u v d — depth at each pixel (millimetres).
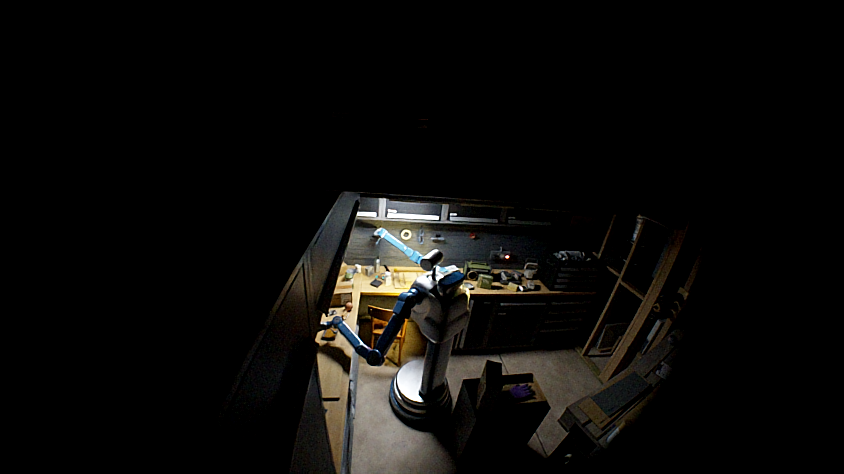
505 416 1641
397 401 2383
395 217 2691
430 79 1586
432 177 343
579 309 3097
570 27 360
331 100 1334
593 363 3044
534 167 352
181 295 419
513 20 368
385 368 2880
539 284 3084
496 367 1749
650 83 398
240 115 1280
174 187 854
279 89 1282
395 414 2379
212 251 575
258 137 1519
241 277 496
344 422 1430
